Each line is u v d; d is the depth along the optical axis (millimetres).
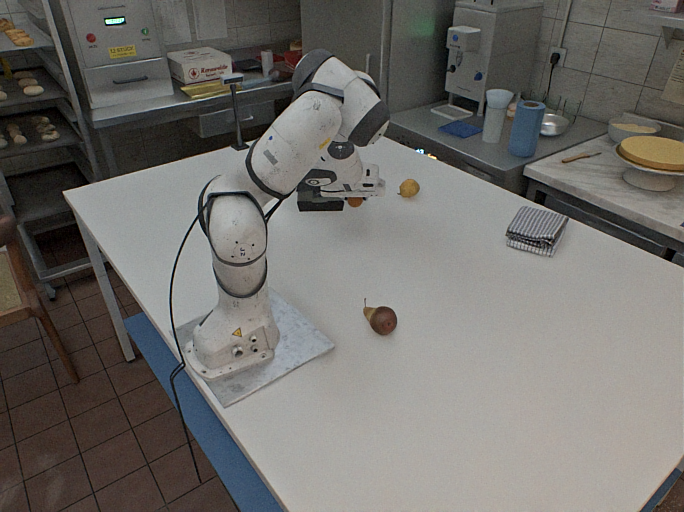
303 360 1147
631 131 2164
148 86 2652
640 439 986
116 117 2480
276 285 1390
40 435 2031
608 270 1443
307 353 1165
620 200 1756
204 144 3531
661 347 1191
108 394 2201
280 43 3479
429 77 2553
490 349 1187
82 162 2779
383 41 2283
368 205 1761
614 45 2227
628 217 1722
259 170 932
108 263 3011
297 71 974
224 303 1090
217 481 1867
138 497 1817
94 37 2389
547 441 983
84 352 2410
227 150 2162
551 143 2179
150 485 1854
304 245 1554
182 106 2645
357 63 2474
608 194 1793
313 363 1152
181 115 2696
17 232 2456
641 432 999
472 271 1441
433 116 2463
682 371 1130
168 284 1395
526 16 2297
